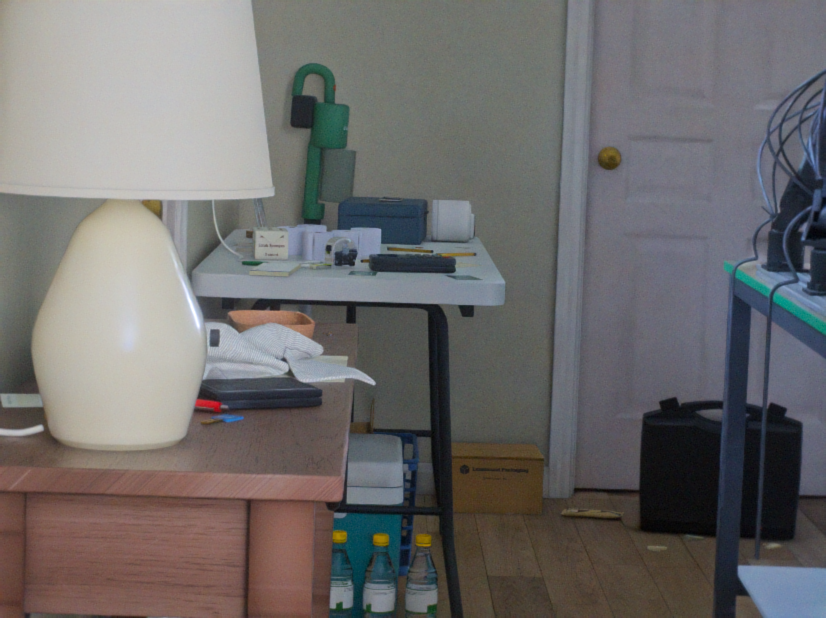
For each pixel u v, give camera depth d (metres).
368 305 4.188
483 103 5.650
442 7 5.621
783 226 3.453
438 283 4.053
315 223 5.441
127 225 1.788
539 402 5.740
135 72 1.696
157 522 1.750
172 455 1.775
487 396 5.736
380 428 5.741
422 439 5.746
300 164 5.661
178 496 1.708
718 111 5.745
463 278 4.111
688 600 4.653
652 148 5.761
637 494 5.849
